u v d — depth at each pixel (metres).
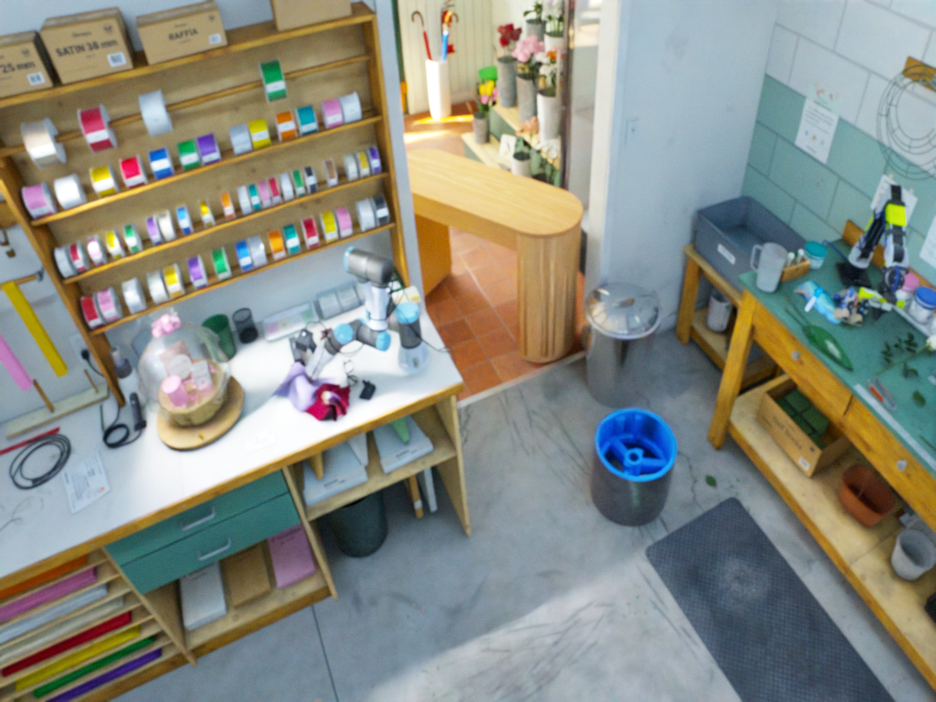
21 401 2.086
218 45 1.662
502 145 4.852
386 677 2.470
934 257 2.467
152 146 1.847
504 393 3.480
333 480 2.371
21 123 1.623
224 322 2.281
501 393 3.479
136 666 2.291
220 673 2.442
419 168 3.503
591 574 2.788
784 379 3.298
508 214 3.179
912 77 2.288
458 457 2.535
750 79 2.982
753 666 2.511
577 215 3.183
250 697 2.387
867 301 2.479
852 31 2.479
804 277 2.657
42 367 2.061
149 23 1.548
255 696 2.391
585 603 2.699
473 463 3.169
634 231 3.227
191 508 1.960
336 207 2.323
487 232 3.217
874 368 2.299
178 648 2.362
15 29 1.514
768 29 2.843
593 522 2.961
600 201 3.031
